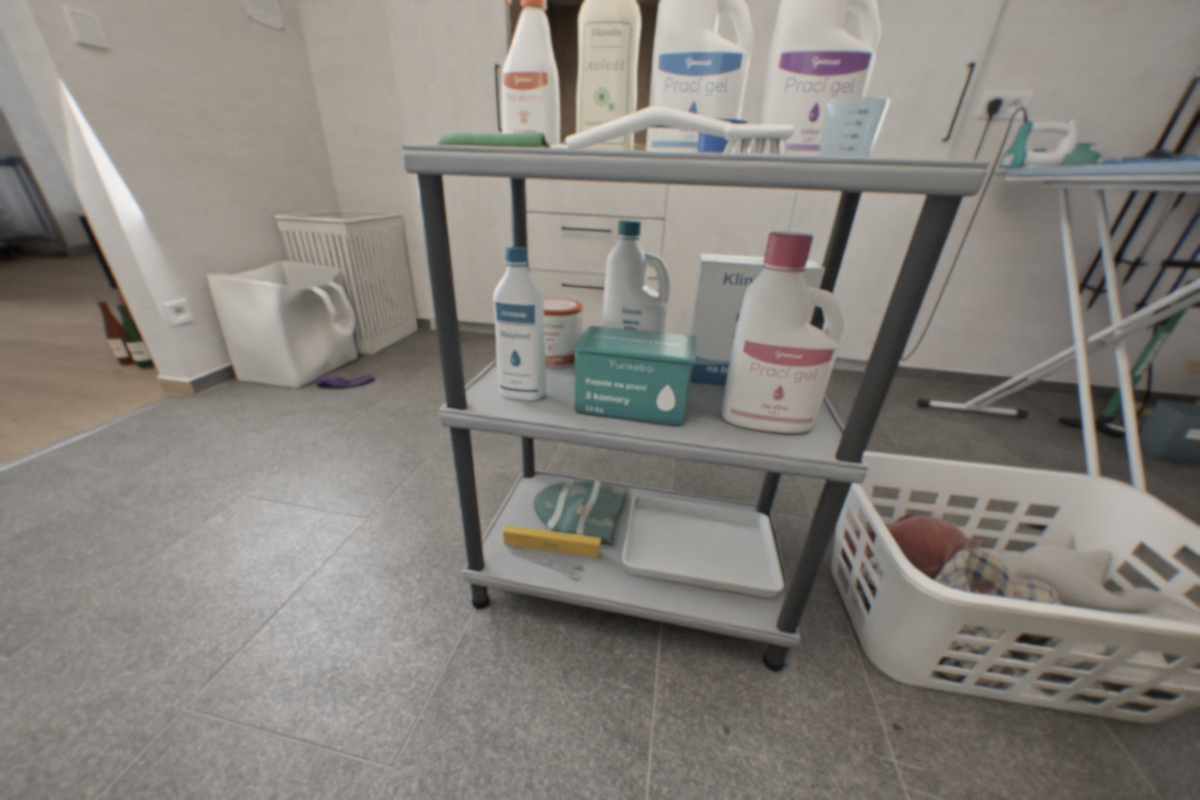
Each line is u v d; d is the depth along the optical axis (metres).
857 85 0.609
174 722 0.706
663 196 1.932
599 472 1.342
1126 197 1.641
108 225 1.423
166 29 1.462
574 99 2.343
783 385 0.630
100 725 0.699
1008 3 1.480
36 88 1.261
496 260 2.213
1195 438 1.458
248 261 1.836
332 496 1.202
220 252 1.722
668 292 0.801
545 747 0.693
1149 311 1.131
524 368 0.706
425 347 2.233
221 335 1.766
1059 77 1.535
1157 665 0.667
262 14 1.757
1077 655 0.681
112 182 1.377
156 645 0.817
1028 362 1.954
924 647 0.732
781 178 0.463
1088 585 0.786
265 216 1.884
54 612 0.869
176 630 0.844
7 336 2.169
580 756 0.684
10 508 1.119
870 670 0.822
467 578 0.864
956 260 1.837
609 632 0.872
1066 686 0.729
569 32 2.219
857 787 0.661
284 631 0.850
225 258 1.743
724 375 0.810
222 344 1.775
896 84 1.613
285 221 1.896
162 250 1.531
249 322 1.662
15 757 0.658
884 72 1.605
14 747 0.669
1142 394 1.913
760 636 0.773
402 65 1.908
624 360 0.639
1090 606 0.791
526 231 0.867
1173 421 1.471
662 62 0.645
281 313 1.642
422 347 2.231
